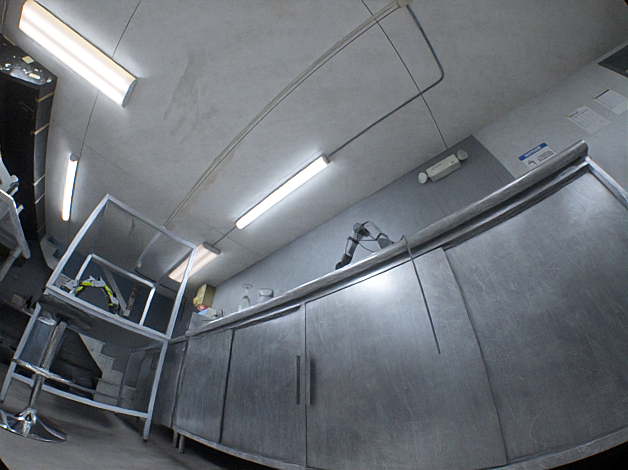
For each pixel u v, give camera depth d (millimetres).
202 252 2794
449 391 486
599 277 356
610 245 358
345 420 620
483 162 1532
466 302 604
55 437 542
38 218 2149
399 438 491
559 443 250
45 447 426
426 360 576
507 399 393
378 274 860
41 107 1194
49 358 757
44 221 2386
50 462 349
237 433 876
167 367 1671
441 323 605
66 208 2163
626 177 709
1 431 323
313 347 871
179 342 1794
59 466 358
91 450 625
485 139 1603
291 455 666
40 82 1032
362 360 709
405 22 1151
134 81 1310
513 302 506
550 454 244
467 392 455
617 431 163
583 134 991
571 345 346
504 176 1358
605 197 403
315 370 804
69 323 923
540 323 428
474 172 1555
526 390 373
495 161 1458
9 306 2003
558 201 516
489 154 1521
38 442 430
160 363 1534
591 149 925
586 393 267
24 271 2581
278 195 2148
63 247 3358
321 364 803
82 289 1884
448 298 629
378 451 500
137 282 3643
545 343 396
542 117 1278
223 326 1395
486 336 515
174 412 1288
